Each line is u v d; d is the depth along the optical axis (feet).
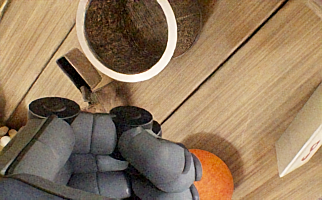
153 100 1.226
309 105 1.016
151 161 0.348
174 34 0.916
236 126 1.144
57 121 0.356
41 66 1.358
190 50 1.128
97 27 1.064
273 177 1.148
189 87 1.165
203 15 1.082
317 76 1.016
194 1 1.061
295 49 1.016
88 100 1.151
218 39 1.087
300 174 1.114
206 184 1.054
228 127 1.155
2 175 0.280
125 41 1.201
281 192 1.153
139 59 1.129
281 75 1.050
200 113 1.177
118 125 0.376
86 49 1.023
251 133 1.133
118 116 0.385
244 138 1.146
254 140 1.136
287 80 1.048
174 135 1.235
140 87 1.229
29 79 1.395
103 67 1.020
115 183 0.463
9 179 0.261
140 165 0.356
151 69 0.967
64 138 0.349
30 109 0.368
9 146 0.346
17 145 0.327
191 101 1.176
